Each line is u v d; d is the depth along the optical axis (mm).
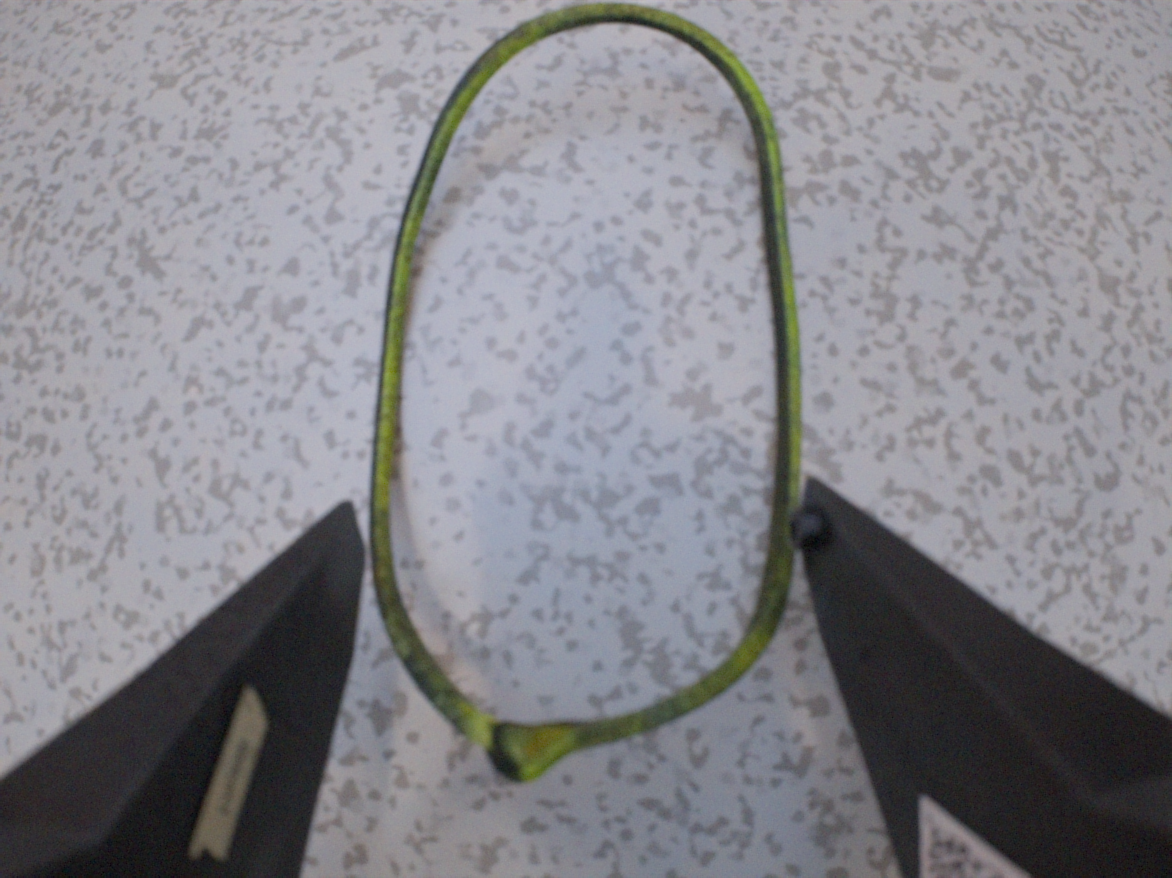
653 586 118
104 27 149
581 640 117
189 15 147
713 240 129
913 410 122
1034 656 60
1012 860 54
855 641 82
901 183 130
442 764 114
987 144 132
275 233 134
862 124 133
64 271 135
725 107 135
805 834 109
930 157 131
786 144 133
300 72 142
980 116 133
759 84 136
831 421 122
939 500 119
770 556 101
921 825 69
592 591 118
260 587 77
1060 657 59
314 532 88
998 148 131
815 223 129
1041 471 119
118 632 120
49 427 129
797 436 115
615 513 121
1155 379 121
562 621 118
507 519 121
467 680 116
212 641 68
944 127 133
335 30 143
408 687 117
